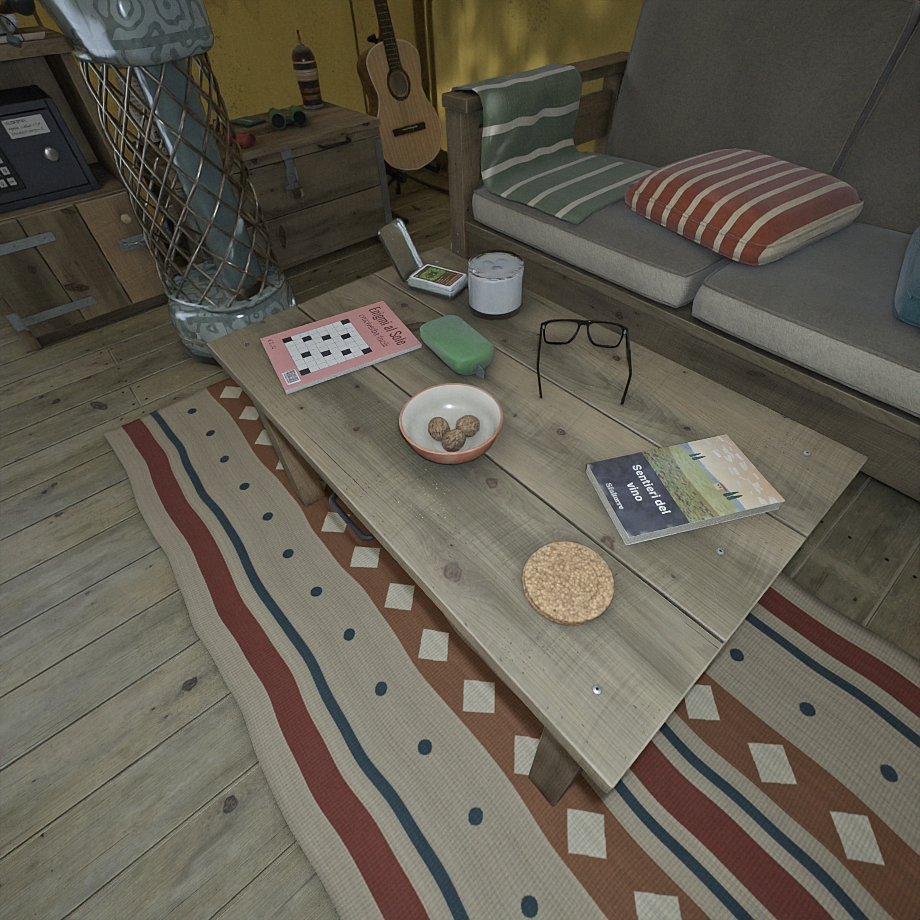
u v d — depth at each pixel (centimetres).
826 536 108.2
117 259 167.7
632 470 62.3
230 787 80.2
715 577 53.6
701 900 68.2
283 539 111.6
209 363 158.6
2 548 113.4
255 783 80.1
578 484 63.2
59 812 78.4
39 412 146.2
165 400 148.0
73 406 147.6
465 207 154.0
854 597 98.0
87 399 149.6
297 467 108.7
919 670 87.0
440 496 62.7
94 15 98.4
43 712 88.7
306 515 116.0
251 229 179.0
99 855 74.5
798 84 124.7
